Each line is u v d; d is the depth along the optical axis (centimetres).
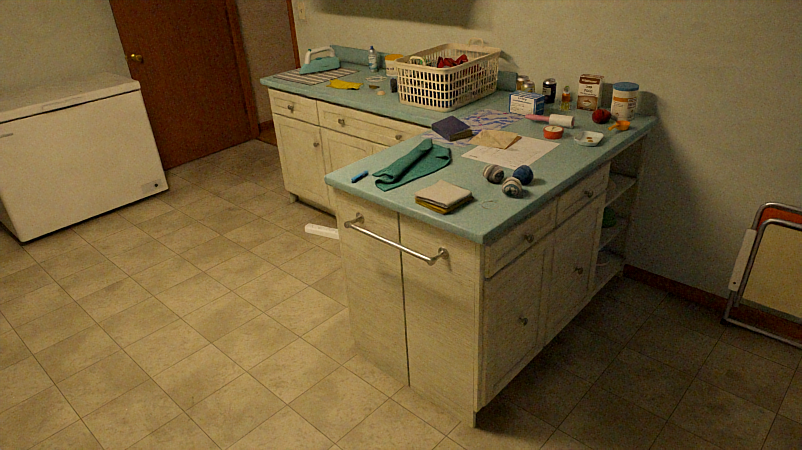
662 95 251.5
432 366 220.2
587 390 232.3
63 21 394.2
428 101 284.3
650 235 282.7
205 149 485.7
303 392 239.3
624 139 233.0
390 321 228.0
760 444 205.3
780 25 211.9
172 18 431.5
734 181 245.2
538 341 230.9
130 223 385.1
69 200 373.3
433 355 216.7
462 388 212.3
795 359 241.7
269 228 368.8
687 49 237.1
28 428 229.6
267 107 539.7
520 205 185.8
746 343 251.8
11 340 280.1
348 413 228.0
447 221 178.9
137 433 224.4
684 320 267.7
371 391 237.9
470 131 241.7
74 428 228.3
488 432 216.2
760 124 229.6
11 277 331.9
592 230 238.4
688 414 218.9
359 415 226.8
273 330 276.6
